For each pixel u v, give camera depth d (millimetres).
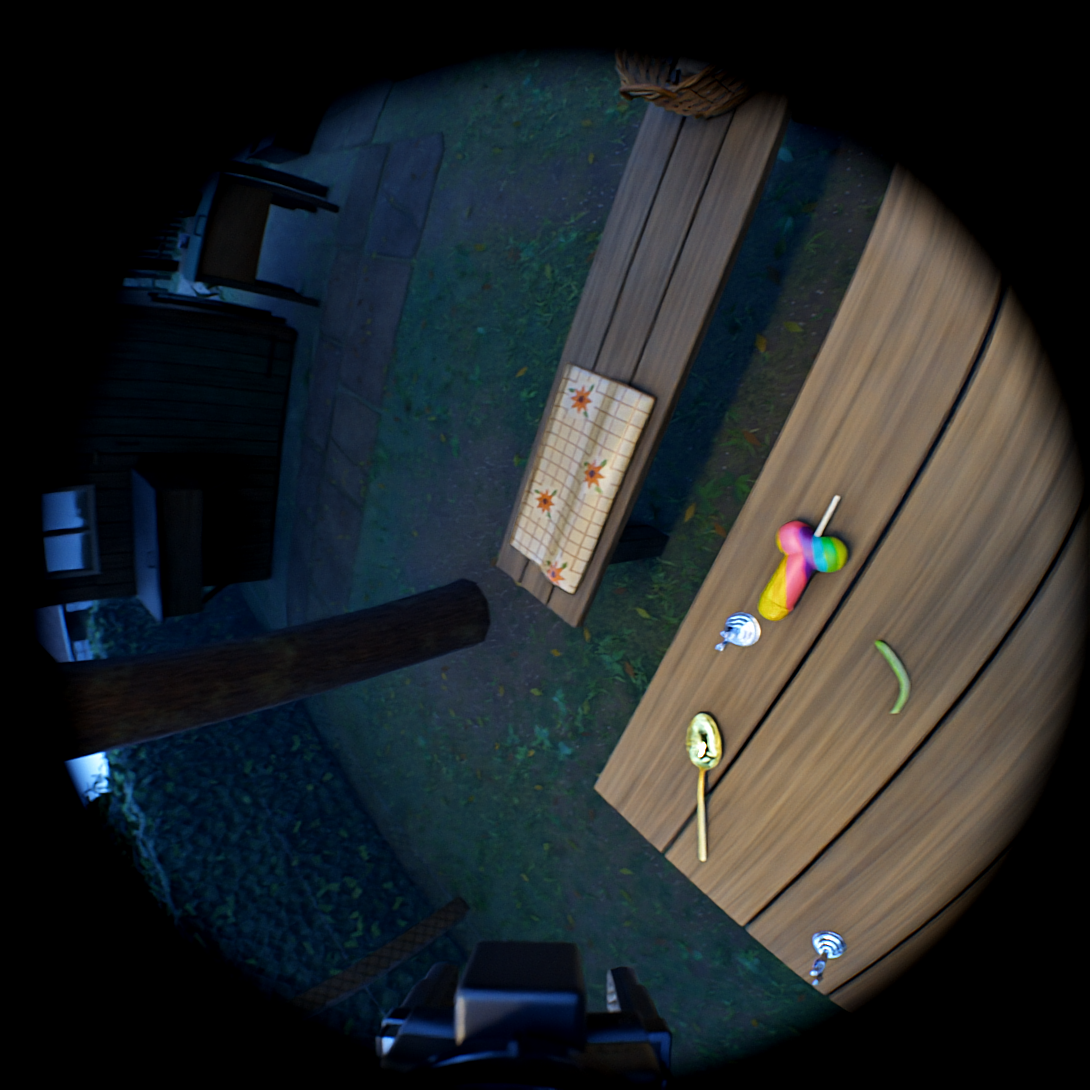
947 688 377
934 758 387
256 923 2117
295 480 3173
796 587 432
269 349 2864
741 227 720
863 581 417
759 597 483
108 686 1014
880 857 421
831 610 440
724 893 541
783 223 1043
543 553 1079
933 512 374
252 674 1294
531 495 1088
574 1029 95
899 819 409
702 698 538
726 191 721
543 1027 95
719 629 516
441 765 2302
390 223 2133
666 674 566
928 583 382
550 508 1052
